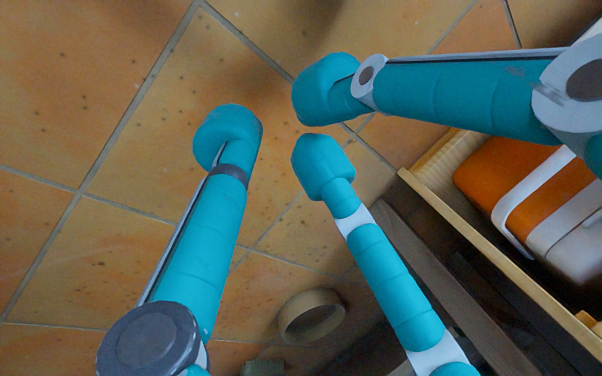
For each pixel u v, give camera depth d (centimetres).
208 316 5.3
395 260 10.0
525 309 85.8
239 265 65.4
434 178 62.8
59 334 59.1
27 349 58.6
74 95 36.4
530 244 50.2
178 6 34.7
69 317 57.4
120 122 40.1
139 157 43.6
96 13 32.6
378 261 10.0
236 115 10.5
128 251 52.9
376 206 67.3
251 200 55.6
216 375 92.2
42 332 57.3
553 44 58.4
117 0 32.5
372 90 7.7
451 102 5.6
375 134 56.4
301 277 76.3
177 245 6.1
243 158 9.3
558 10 53.9
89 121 38.6
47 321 56.1
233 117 10.3
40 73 34.0
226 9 36.5
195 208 7.1
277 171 53.7
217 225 6.7
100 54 34.8
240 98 43.6
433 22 46.8
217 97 42.4
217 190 7.6
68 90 35.8
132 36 34.9
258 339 87.8
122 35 34.5
